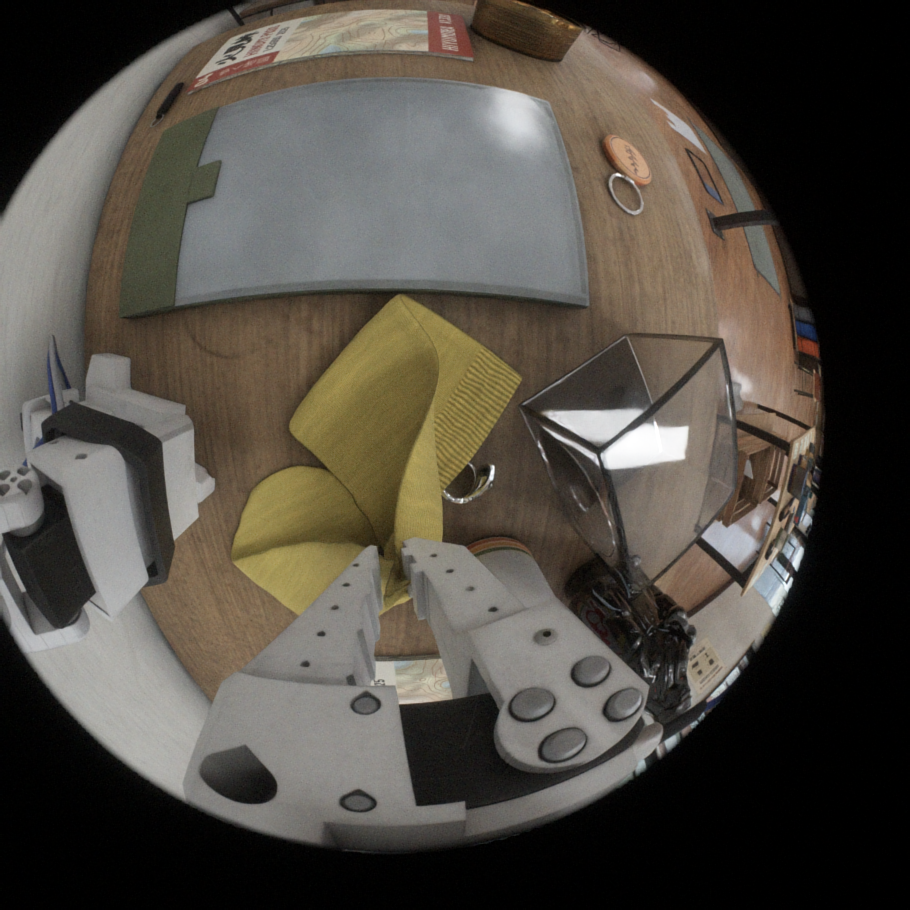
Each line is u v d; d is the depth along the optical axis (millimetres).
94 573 58
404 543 100
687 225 128
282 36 97
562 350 151
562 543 172
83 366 170
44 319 116
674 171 116
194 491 132
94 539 62
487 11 55
